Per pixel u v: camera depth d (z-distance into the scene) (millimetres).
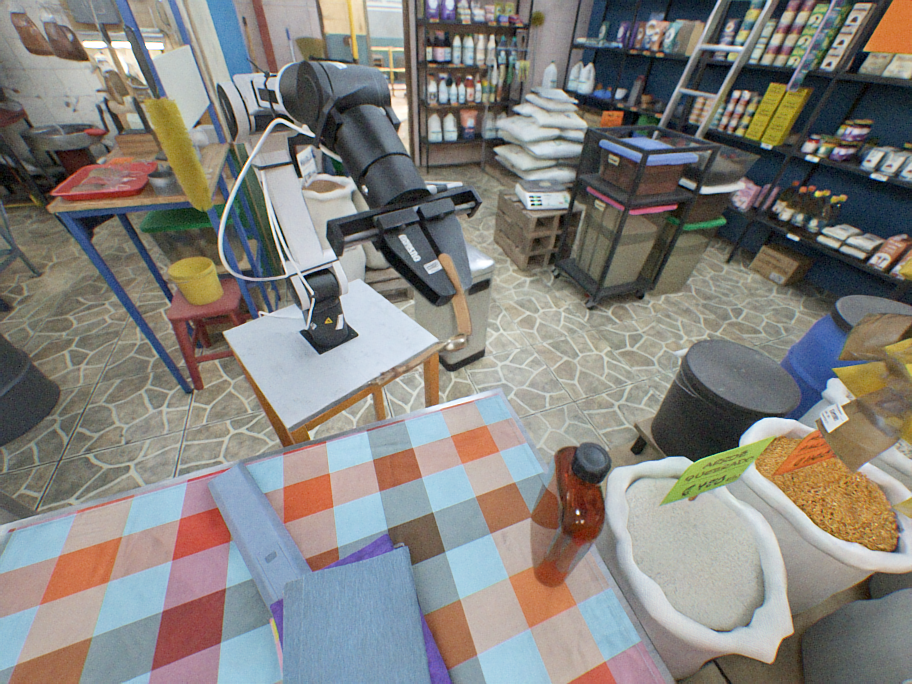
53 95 3222
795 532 755
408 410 1769
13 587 405
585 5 4265
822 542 702
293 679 346
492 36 3858
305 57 3613
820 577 754
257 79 431
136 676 356
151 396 1770
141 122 1684
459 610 406
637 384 1960
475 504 496
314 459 536
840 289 2705
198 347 2027
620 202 1961
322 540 454
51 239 2889
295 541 452
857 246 2290
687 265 2497
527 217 2565
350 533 462
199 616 393
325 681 342
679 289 2663
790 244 2940
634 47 3782
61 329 2104
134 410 1705
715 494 788
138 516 467
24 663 359
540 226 2769
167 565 427
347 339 742
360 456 543
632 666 376
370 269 2546
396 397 1826
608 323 2356
